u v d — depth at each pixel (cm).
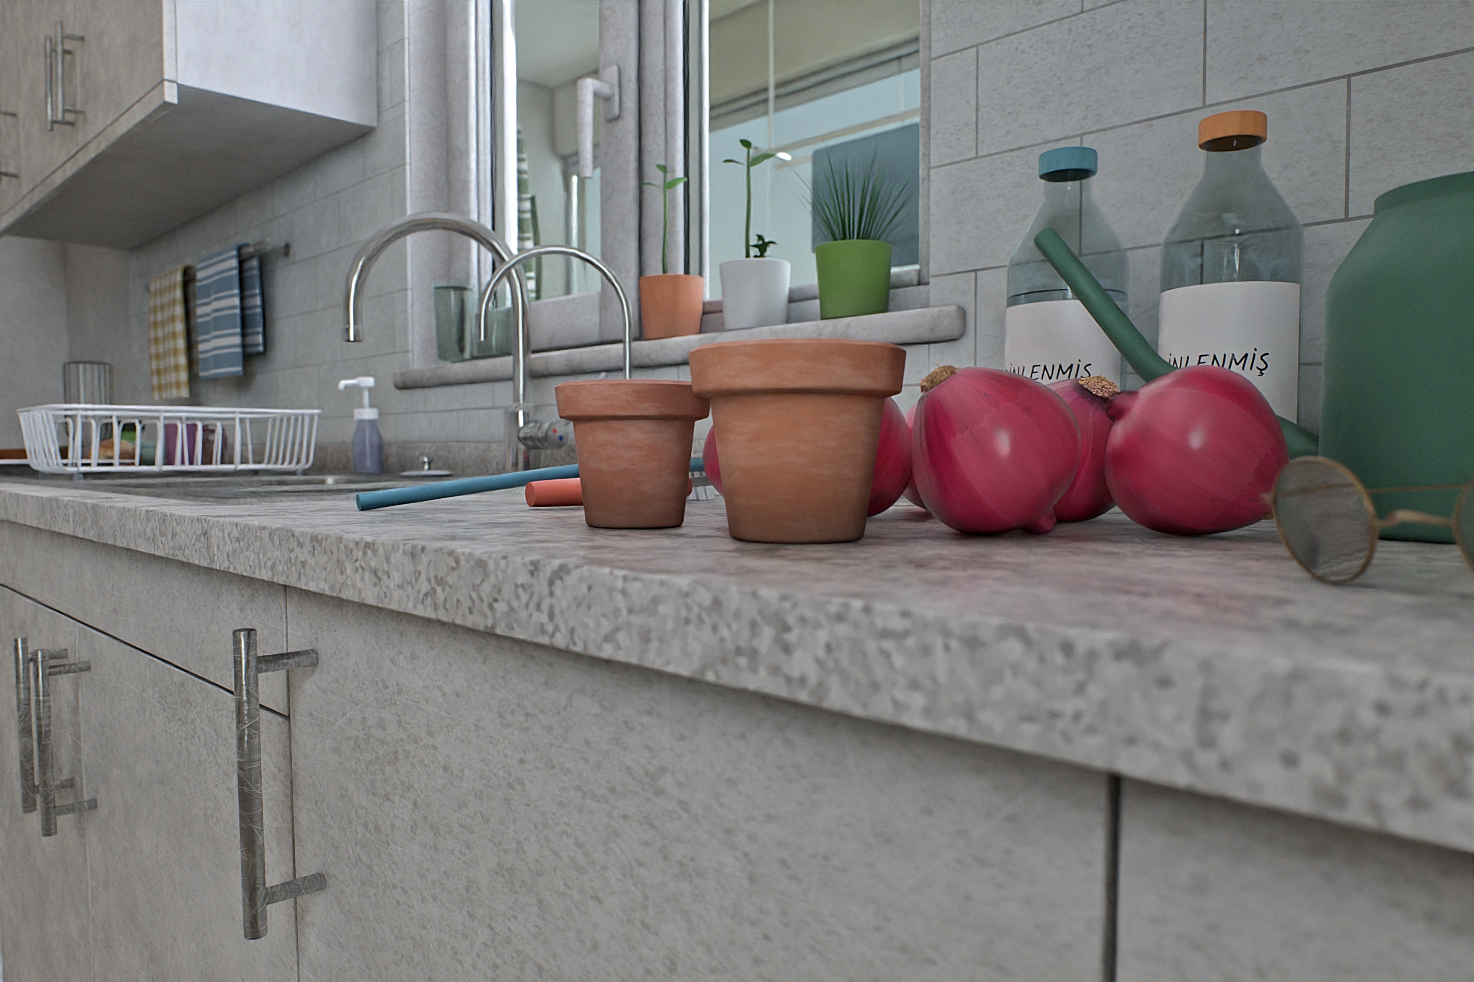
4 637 121.2
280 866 62.5
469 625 39.8
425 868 49.4
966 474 43.8
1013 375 45.3
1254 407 42.5
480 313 106.5
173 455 196.3
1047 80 87.1
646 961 37.8
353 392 181.6
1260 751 19.6
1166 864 24.0
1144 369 57.5
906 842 29.3
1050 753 22.7
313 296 191.8
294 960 61.6
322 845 57.9
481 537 45.9
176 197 217.7
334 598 55.3
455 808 47.1
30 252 318.7
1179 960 23.8
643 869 37.7
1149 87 81.0
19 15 214.0
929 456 45.2
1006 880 27.0
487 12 162.5
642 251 136.2
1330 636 21.1
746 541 43.7
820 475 41.7
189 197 217.8
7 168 226.8
